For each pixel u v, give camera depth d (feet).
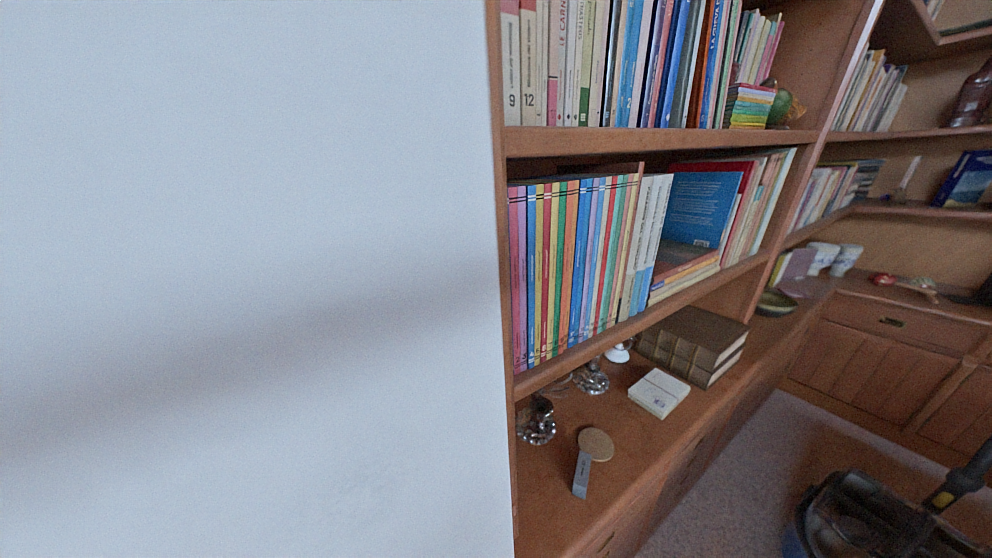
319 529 0.689
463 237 0.621
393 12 0.422
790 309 3.773
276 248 0.446
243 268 0.432
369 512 0.761
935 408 4.219
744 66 2.092
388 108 0.461
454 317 0.685
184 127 0.352
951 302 4.095
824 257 4.952
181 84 0.339
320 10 0.380
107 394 0.400
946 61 4.140
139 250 0.368
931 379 4.189
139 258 0.370
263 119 0.387
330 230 0.478
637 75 1.099
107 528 0.455
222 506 0.542
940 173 4.413
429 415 0.755
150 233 0.368
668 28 1.092
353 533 0.756
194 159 0.366
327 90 0.413
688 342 2.861
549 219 1.099
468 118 0.537
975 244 4.324
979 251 4.311
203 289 0.416
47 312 0.345
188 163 0.364
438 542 0.996
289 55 0.380
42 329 0.347
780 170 2.272
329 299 0.516
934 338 4.071
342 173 0.459
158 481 0.470
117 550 0.473
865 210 4.407
